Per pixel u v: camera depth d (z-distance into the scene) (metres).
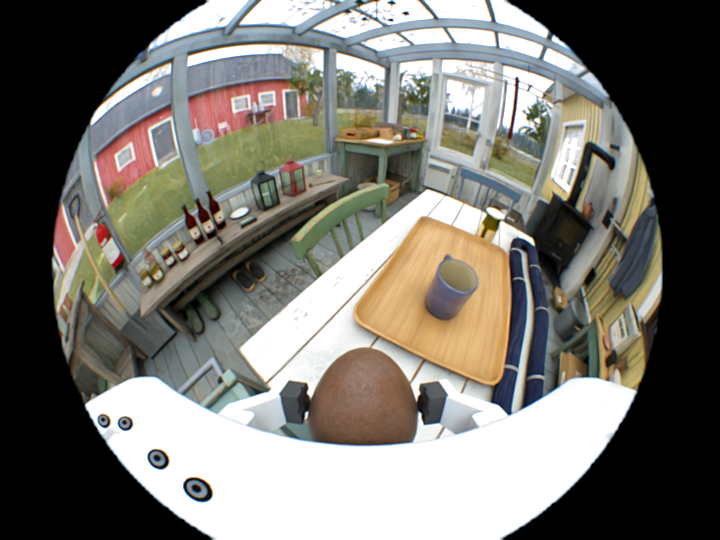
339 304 0.366
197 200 0.766
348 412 0.060
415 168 2.199
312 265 0.451
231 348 0.923
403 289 0.386
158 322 0.775
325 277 0.414
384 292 0.380
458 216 0.626
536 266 0.401
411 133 1.674
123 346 0.531
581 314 0.693
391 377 0.071
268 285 1.276
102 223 0.295
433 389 0.072
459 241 0.508
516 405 0.197
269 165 3.377
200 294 1.025
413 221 0.582
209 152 4.509
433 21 0.410
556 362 0.744
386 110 1.958
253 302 1.168
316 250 1.542
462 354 0.282
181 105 0.439
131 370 0.433
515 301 0.334
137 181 3.510
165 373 0.684
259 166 3.370
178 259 0.814
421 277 0.409
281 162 3.570
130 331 0.552
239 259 1.188
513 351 0.246
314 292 0.385
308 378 0.264
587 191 0.840
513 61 0.546
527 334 0.296
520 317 0.292
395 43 0.988
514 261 0.417
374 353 0.081
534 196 1.448
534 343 0.257
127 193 3.006
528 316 0.328
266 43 0.530
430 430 0.201
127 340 0.539
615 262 0.432
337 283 0.403
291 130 6.178
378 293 0.378
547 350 0.834
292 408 0.067
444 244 0.494
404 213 0.615
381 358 0.079
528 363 0.241
